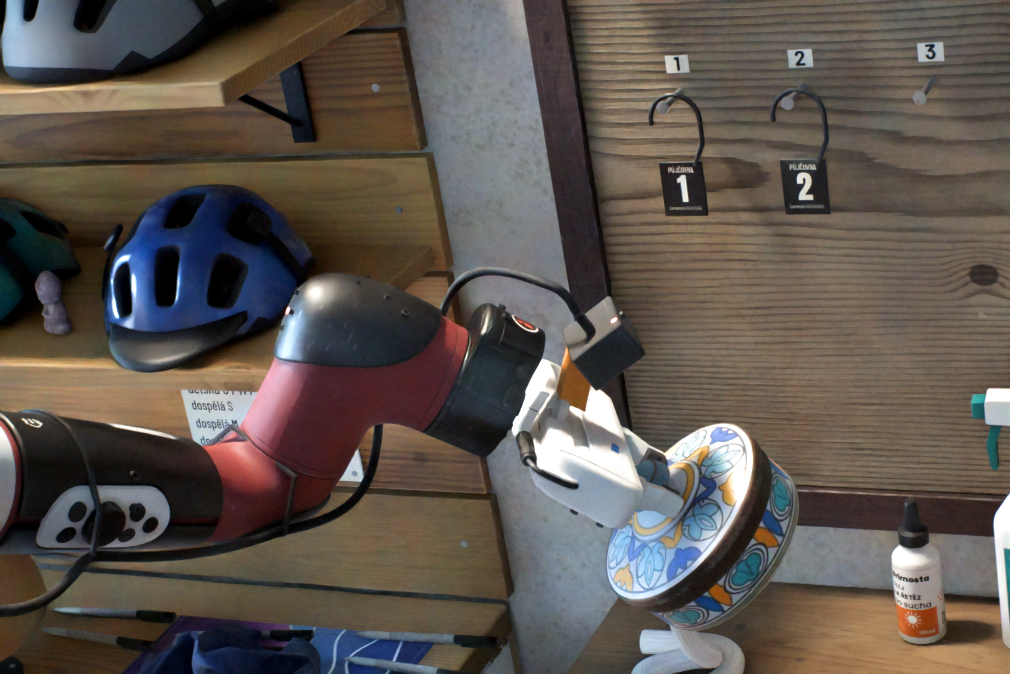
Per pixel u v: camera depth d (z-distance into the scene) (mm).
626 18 1804
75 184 2143
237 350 1810
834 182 1789
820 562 1989
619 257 1909
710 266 1874
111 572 2393
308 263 1904
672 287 1900
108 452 1335
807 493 1925
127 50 1708
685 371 1933
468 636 2074
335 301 1435
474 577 2148
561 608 2144
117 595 2309
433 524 2140
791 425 1911
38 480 1278
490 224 1979
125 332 1823
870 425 1877
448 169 1972
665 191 1832
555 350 2010
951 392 1829
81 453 1314
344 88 1957
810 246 1825
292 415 1449
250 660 2001
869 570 1970
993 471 1846
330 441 1458
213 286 1832
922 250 1783
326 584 2237
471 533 2125
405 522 2154
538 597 2150
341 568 2218
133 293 1823
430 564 2165
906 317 1816
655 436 1977
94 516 1316
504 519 2125
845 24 1724
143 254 1831
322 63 1955
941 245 1774
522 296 1999
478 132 1941
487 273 1491
